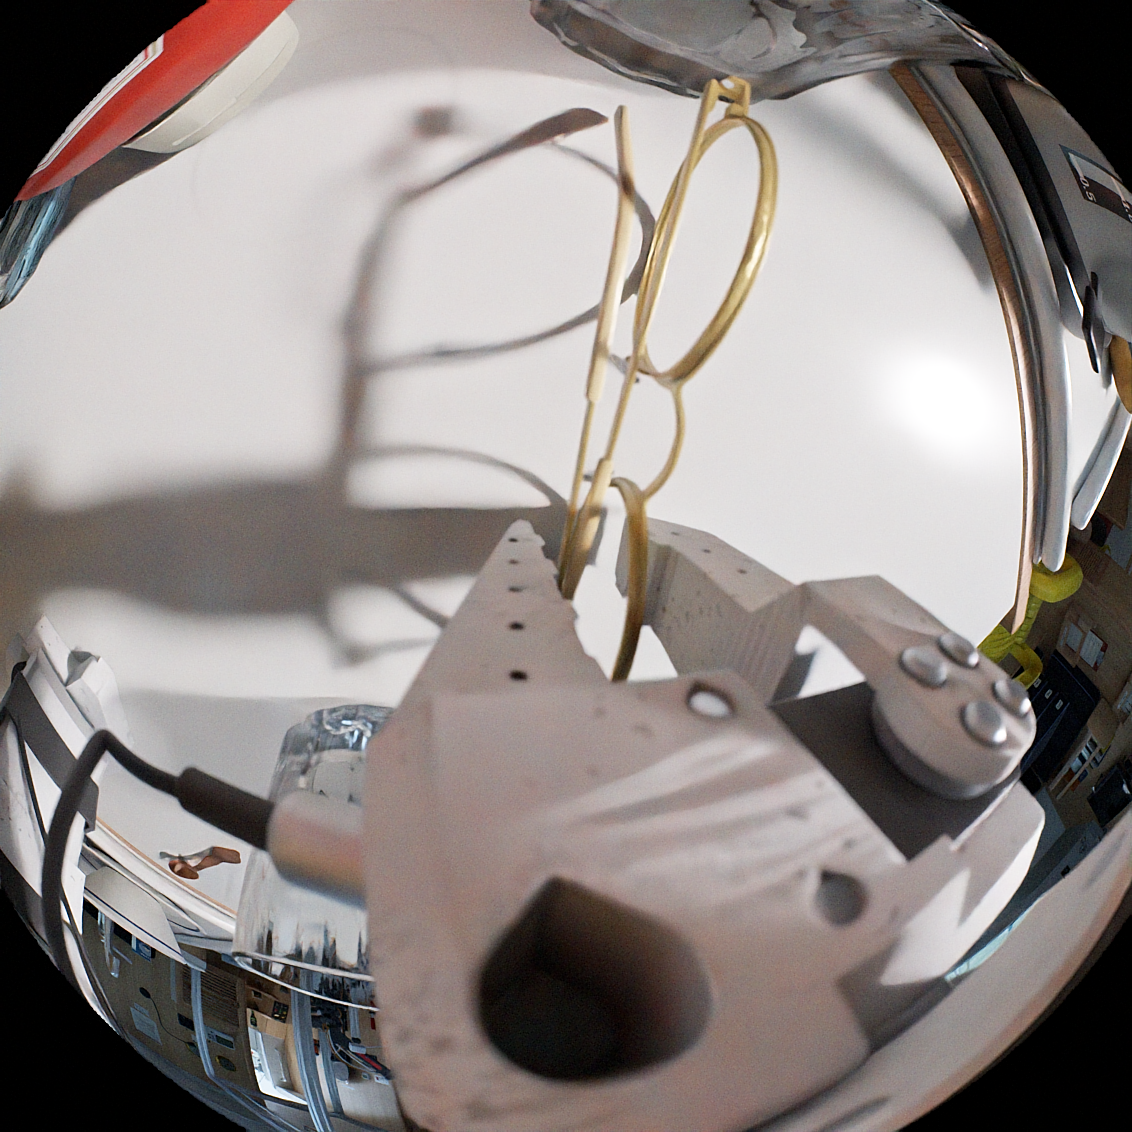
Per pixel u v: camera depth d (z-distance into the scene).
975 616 0.172
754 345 0.098
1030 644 1.504
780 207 0.081
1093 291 0.054
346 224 0.070
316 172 0.062
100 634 0.097
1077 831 0.996
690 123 0.069
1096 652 0.992
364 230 0.072
